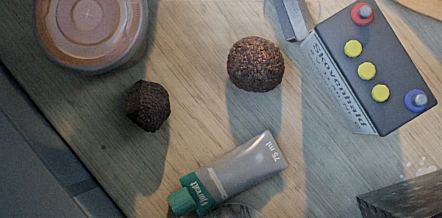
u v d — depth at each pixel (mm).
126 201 635
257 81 588
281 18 624
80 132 638
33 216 422
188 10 642
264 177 615
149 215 634
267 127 638
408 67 515
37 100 639
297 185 635
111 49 485
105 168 636
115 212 623
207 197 612
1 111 536
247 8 642
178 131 638
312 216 634
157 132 638
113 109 638
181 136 637
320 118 638
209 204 614
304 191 635
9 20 642
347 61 516
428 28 641
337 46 516
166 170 636
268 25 641
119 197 635
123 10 487
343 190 635
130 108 605
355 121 585
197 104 639
